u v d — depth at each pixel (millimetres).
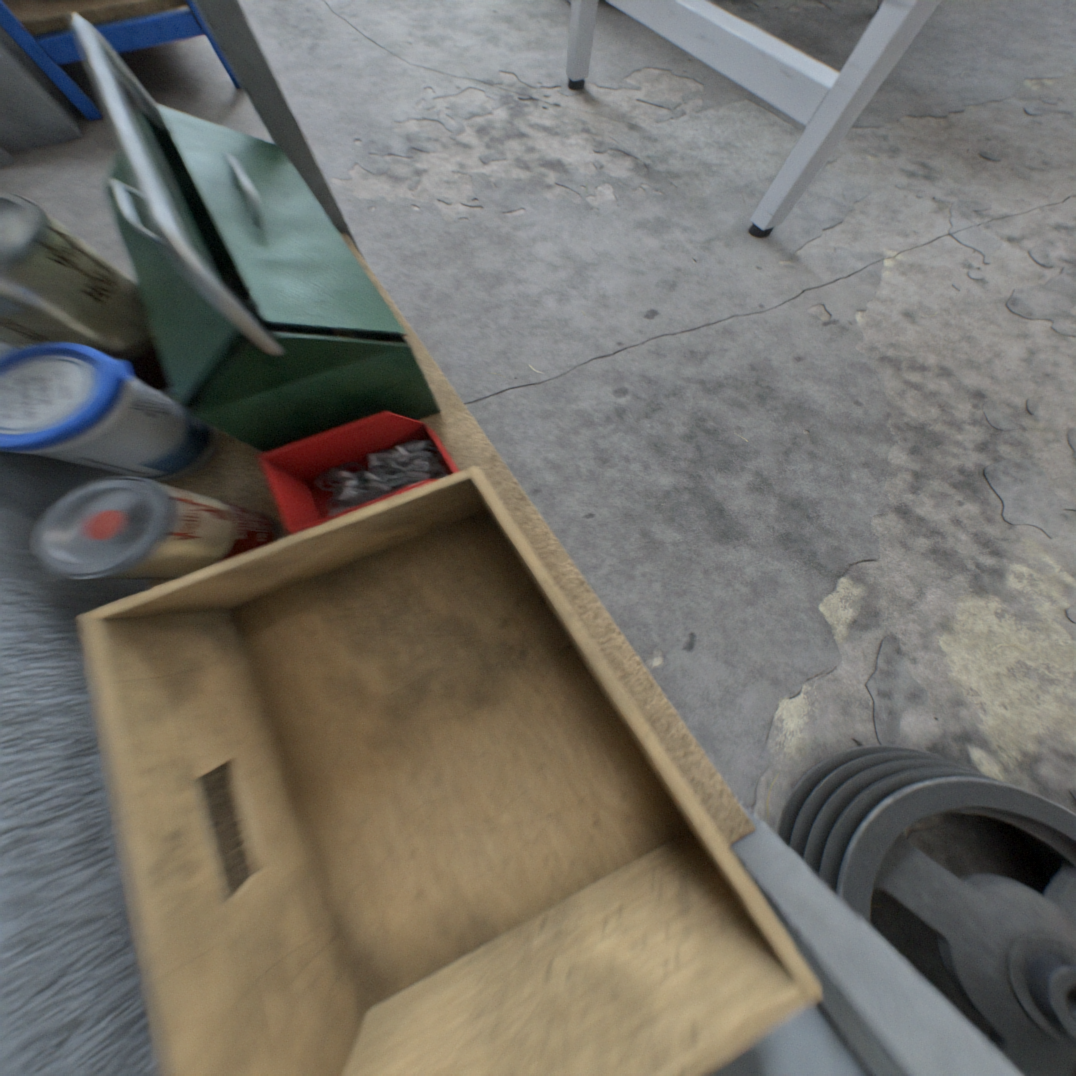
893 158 842
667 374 628
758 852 263
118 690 218
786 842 386
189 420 373
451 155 870
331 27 1116
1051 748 428
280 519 376
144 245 323
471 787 286
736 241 746
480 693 310
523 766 291
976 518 530
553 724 301
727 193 802
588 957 216
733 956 187
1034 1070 285
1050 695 448
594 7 832
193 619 292
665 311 680
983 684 453
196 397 301
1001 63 984
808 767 425
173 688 248
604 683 213
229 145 358
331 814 281
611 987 197
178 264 193
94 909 234
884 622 481
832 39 1045
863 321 667
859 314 673
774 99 608
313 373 291
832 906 213
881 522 530
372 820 280
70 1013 205
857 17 1091
